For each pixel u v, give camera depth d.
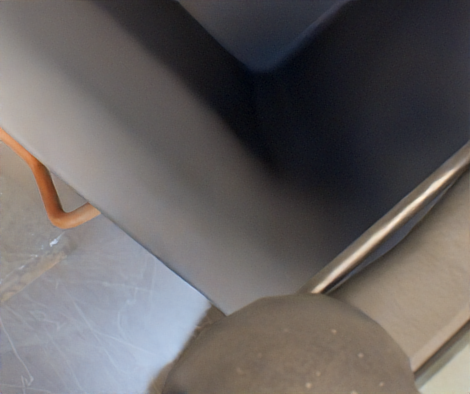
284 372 0.114
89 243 0.514
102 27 0.385
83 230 0.511
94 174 0.345
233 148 0.410
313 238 0.398
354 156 0.412
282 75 0.475
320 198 0.413
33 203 0.503
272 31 0.475
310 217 0.407
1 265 0.515
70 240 0.512
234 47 0.476
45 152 0.338
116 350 0.538
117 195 0.348
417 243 0.128
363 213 0.394
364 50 0.442
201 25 0.470
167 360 0.543
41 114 0.338
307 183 0.421
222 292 0.364
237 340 0.118
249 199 0.395
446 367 0.118
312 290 0.127
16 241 0.510
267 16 0.472
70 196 0.503
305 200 0.414
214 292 0.362
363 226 0.390
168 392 0.122
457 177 0.134
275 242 0.389
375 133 0.410
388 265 0.126
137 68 0.387
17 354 0.535
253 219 0.387
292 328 0.117
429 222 0.130
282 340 0.116
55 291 0.522
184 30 0.448
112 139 0.352
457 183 0.134
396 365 0.117
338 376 0.114
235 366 0.116
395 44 0.431
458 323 0.120
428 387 0.117
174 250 0.356
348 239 0.391
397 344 0.119
